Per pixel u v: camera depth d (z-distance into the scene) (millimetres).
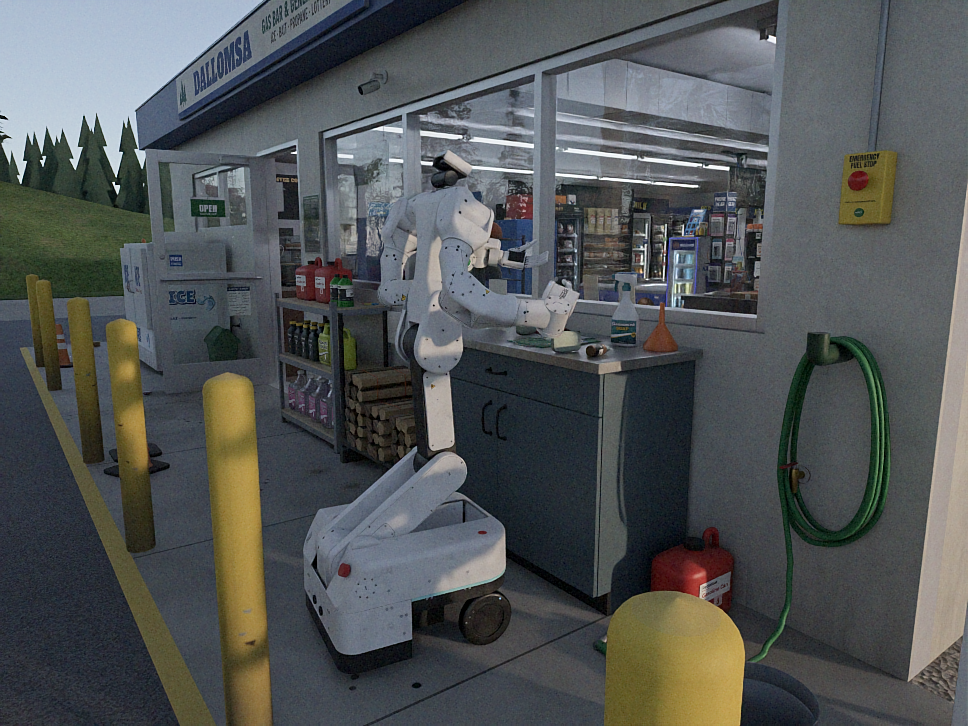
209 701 1956
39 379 6660
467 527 2242
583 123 5832
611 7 2702
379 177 4558
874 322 2023
